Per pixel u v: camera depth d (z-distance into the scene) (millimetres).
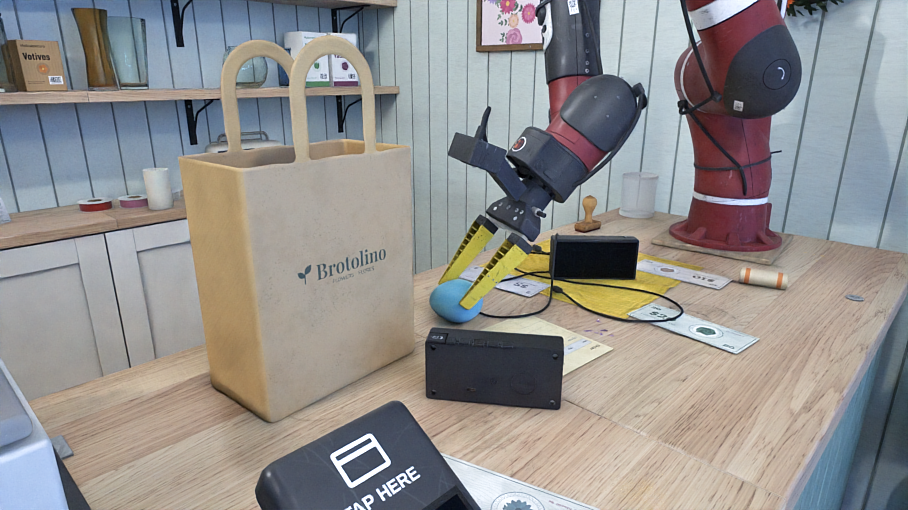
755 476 485
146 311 1698
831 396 606
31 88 1512
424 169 2276
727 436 539
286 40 2064
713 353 699
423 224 2353
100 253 1575
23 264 1452
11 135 1612
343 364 614
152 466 496
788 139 1368
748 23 808
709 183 1096
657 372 654
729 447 523
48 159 1688
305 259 547
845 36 1248
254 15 2038
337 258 578
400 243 645
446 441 531
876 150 1255
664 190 1609
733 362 677
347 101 2399
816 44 1289
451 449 519
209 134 2013
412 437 283
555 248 906
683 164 1556
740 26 812
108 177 1811
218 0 1938
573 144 737
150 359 1737
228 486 472
